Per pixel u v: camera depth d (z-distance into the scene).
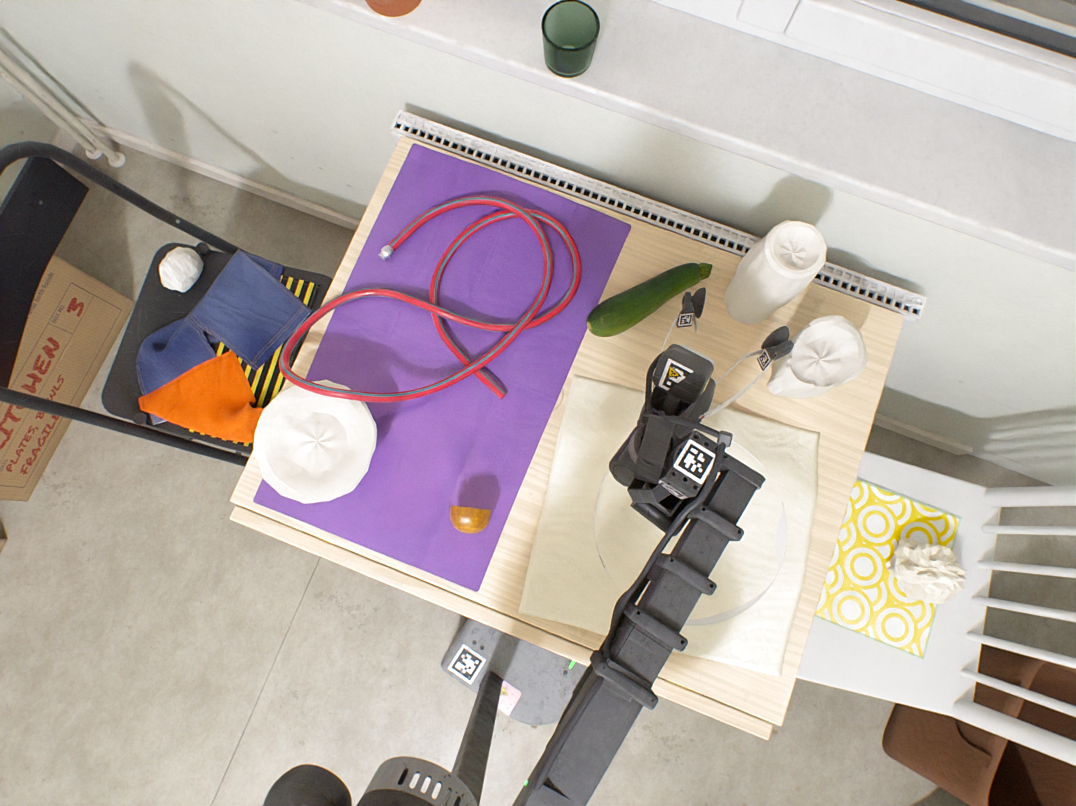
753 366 0.961
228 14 1.063
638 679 0.577
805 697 1.568
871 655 1.153
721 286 0.983
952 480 1.209
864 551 1.182
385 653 1.588
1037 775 1.318
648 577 0.626
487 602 0.900
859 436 0.942
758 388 0.955
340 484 0.857
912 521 1.192
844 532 1.188
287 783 0.368
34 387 1.537
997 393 1.302
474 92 1.012
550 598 0.900
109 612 1.606
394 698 1.569
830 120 0.851
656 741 1.550
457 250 0.992
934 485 1.207
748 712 0.875
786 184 0.940
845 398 0.952
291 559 1.628
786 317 0.974
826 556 0.911
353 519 0.919
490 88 0.988
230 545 1.635
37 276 1.099
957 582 1.106
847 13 0.768
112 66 1.413
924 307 1.107
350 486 0.856
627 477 0.709
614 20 0.879
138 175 1.819
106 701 1.569
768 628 0.886
